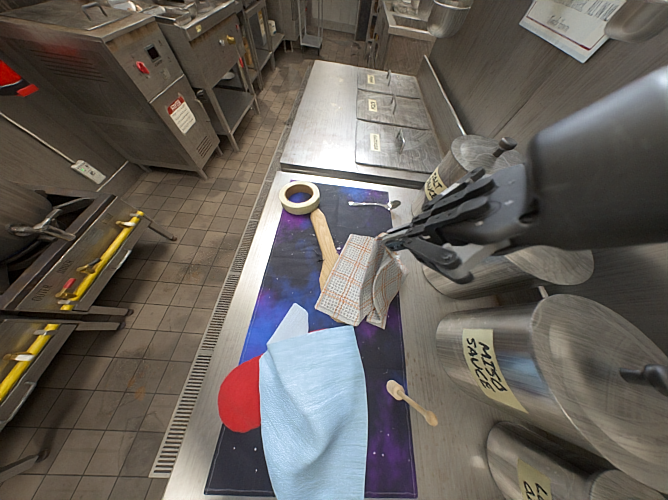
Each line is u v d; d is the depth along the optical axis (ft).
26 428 2.391
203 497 0.663
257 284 1.056
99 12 2.775
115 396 2.628
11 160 2.772
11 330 1.915
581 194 0.222
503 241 0.314
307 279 1.099
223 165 5.131
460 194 0.432
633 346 0.549
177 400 2.678
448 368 0.899
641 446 0.435
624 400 0.473
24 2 2.579
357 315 0.998
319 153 1.709
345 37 12.212
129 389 2.680
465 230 0.361
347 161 1.697
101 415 2.521
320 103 2.175
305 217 1.323
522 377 0.566
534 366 0.528
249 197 4.674
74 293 2.315
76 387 2.629
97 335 2.949
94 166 3.732
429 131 2.134
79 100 3.140
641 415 0.461
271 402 0.771
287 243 1.204
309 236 1.248
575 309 0.605
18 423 2.404
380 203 1.474
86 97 3.087
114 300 3.217
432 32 1.566
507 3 1.443
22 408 2.473
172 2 3.613
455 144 1.038
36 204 2.189
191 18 3.602
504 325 0.668
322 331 0.913
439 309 1.102
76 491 2.193
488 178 0.380
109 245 2.696
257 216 4.412
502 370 0.627
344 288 1.052
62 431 2.412
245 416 0.763
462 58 1.935
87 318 3.046
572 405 0.471
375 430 0.801
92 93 3.023
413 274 1.198
